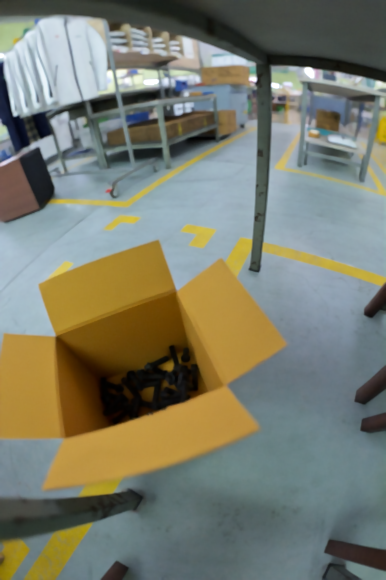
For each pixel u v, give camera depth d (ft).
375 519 0.900
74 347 1.574
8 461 1.450
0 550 0.817
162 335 1.861
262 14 0.413
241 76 7.146
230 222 3.618
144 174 5.803
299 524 1.054
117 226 3.922
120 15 0.283
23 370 1.123
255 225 2.352
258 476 1.374
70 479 0.655
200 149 7.256
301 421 1.610
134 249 1.514
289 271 2.757
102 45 3.346
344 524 0.958
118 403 1.761
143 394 1.913
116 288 1.493
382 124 8.754
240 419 0.836
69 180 6.795
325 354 1.975
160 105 4.572
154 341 1.879
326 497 1.150
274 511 1.165
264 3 0.328
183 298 1.512
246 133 9.300
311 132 5.289
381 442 1.316
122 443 0.858
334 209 3.773
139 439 0.866
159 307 1.622
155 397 1.818
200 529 1.137
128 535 1.109
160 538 1.097
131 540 1.081
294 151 6.751
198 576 0.866
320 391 1.749
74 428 1.127
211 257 3.063
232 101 8.001
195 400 1.062
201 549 1.023
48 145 9.774
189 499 1.308
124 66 5.339
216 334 1.275
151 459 0.730
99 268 1.466
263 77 1.243
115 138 6.057
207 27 0.482
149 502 1.301
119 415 1.728
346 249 2.961
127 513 1.236
